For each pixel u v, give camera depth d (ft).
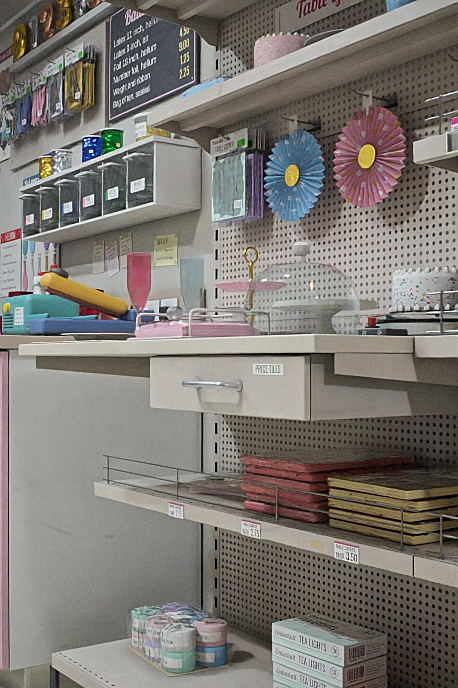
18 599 7.157
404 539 4.580
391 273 6.031
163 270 8.806
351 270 6.344
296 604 6.784
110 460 7.657
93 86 9.739
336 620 5.889
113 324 7.810
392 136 5.762
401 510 4.450
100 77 9.801
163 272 8.805
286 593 6.881
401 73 5.968
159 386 5.067
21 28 11.475
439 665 5.646
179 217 8.583
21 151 11.536
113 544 7.662
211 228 8.149
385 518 4.710
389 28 5.109
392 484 4.731
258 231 7.214
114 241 9.601
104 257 9.793
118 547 7.690
